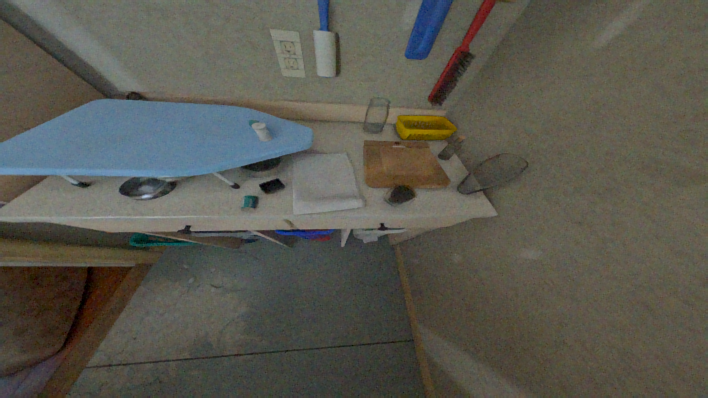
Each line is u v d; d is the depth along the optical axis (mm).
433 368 727
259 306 924
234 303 923
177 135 361
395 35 420
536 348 356
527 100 376
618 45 255
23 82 360
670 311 214
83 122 363
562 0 319
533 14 366
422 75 511
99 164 293
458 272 583
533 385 361
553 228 330
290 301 949
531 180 367
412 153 482
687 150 204
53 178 382
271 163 470
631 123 243
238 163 333
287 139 383
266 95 553
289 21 390
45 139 321
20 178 357
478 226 503
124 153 314
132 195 350
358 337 874
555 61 328
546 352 339
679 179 209
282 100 561
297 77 504
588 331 283
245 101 556
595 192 277
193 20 382
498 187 442
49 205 341
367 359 825
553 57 332
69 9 360
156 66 465
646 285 231
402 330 907
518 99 395
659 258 222
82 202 351
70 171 284
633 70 242
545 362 341
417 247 877
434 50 452
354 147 549
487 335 471
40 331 710
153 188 363
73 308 819
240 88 529
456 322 591
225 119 415
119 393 701
